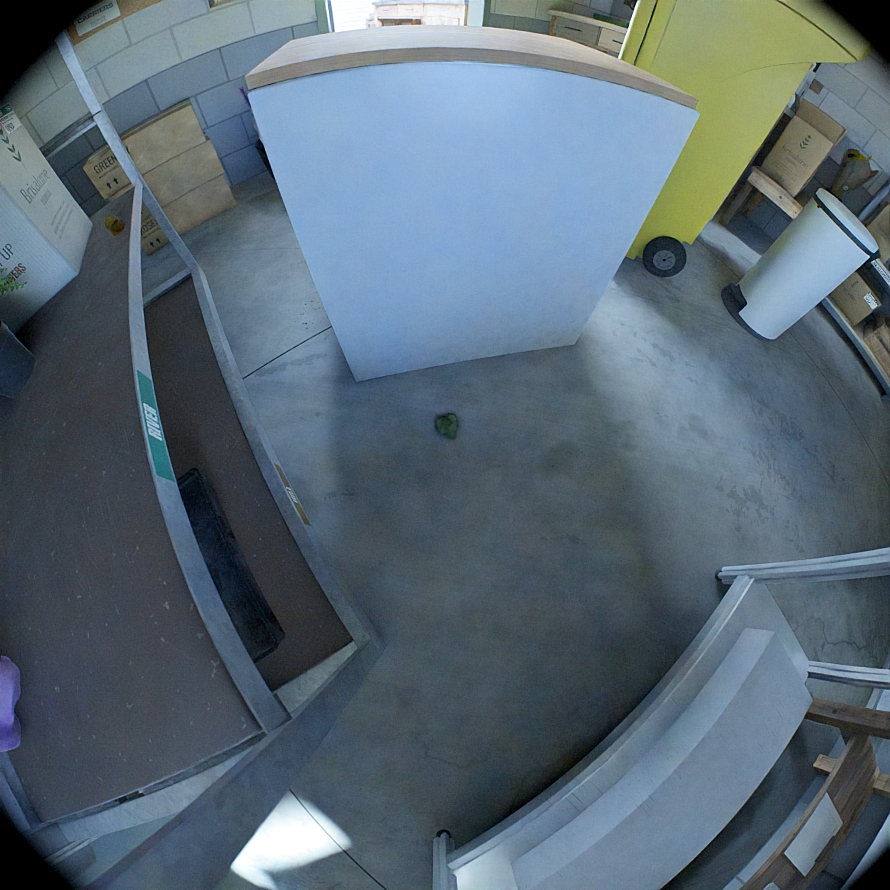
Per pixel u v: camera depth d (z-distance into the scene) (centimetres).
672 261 113.9
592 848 37.0
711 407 101.7
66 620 19.5
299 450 87.1
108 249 39.1
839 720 43.6
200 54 65.8
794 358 118.2
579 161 44.5
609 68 29.9
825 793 31.7
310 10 74.0
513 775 61.6
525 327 90.5
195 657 20.9
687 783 41.5
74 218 35.8
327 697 28.0
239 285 108.4
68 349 30.8
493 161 43.1
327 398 93.1
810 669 56.5
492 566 80.0
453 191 47.3
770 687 48.2
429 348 89.4
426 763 62.0
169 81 67.6
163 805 15.7
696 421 99.0
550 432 93.6
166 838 5.8
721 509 88.6
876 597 78.1
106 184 74.2
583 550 82.5
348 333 74.8
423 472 87.2
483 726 66.2
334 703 28.3
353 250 53.7
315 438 88.6
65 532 22.6
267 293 107.0
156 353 71.6
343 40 31.6
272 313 103.6
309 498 82.8
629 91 31.6
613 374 102.6
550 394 98.0
